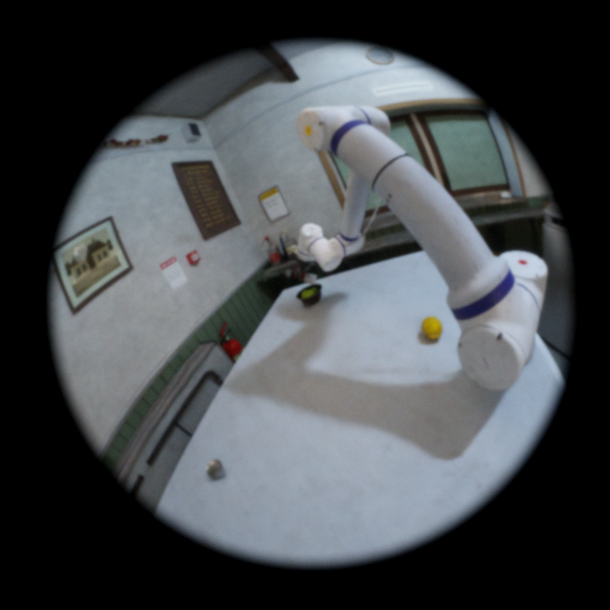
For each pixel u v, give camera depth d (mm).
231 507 326
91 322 588
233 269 1748
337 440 463
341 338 845
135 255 903
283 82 1087
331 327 944
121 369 709
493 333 232
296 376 754
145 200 953
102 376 582
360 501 287
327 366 737
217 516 293
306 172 1645
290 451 477
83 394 429
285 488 370
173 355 1050
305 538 223
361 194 615
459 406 379
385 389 546
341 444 448
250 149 1594
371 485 315
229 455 509
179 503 322
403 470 317
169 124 1015
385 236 1682
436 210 271
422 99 907
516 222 1201
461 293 281
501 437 237
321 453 443
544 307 735
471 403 364
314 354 827
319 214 1853
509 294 219
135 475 404
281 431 551
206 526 251
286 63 829
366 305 978
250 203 1939
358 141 304
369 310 932
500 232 1346
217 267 1573
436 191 268
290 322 1144
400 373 570
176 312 1154
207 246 1498
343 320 952
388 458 361
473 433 297
